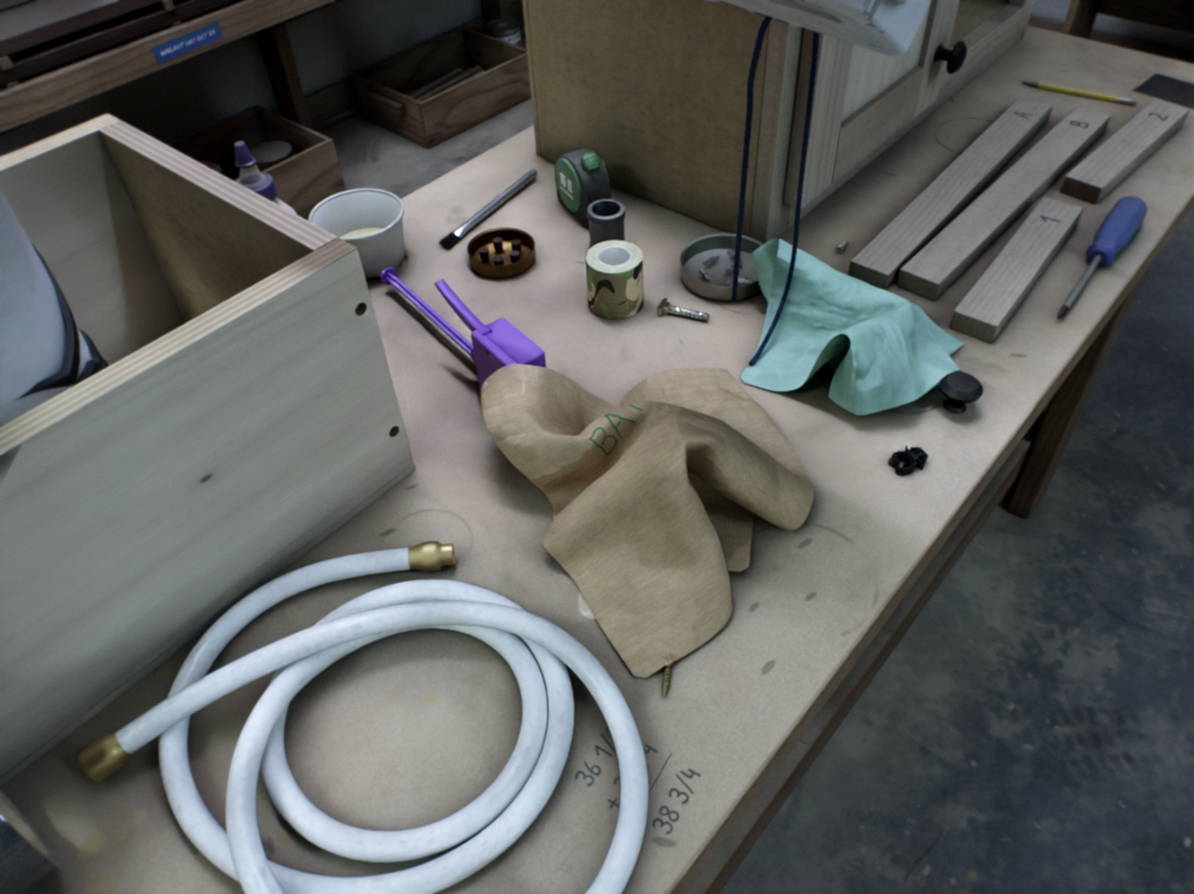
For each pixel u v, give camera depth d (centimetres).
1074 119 102.0
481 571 64.1
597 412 73.4
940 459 69.8
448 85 271.6
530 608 61.8
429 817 52.2
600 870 48.6
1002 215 89.2
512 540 65.9
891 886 116.7
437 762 54.4
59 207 69.7
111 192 72.2
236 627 60.4
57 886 50.3
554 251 91.1
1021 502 155.1
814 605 61.1
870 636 61.1
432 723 56.2
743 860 119.6
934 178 98.0
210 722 56.8
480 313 84.5
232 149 242.0
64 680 54.4
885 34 46.4
